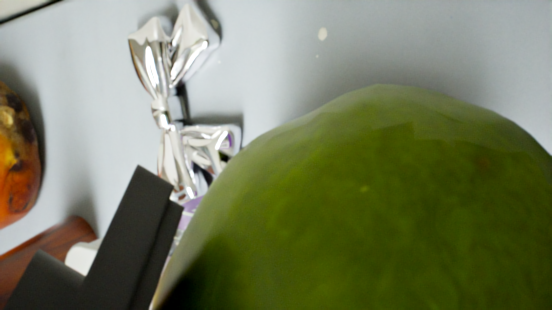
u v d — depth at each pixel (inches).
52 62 22.49
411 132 3.49
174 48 19.36
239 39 18.80
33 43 22.83
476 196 3.26
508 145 3.55
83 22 21.60
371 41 16.91
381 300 3.04
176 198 19.62
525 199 3.35
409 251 3.11
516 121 15.41
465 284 3.05
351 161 3.38
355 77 17.23
